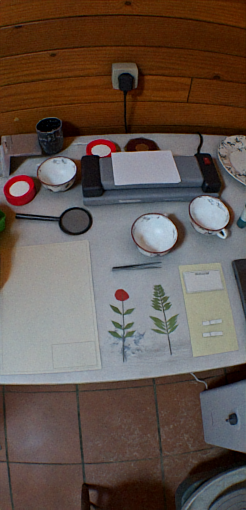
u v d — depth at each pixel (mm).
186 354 610
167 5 545
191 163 761
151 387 1259
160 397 1238
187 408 1213
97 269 697
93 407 1216
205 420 1074
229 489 812
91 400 1230
